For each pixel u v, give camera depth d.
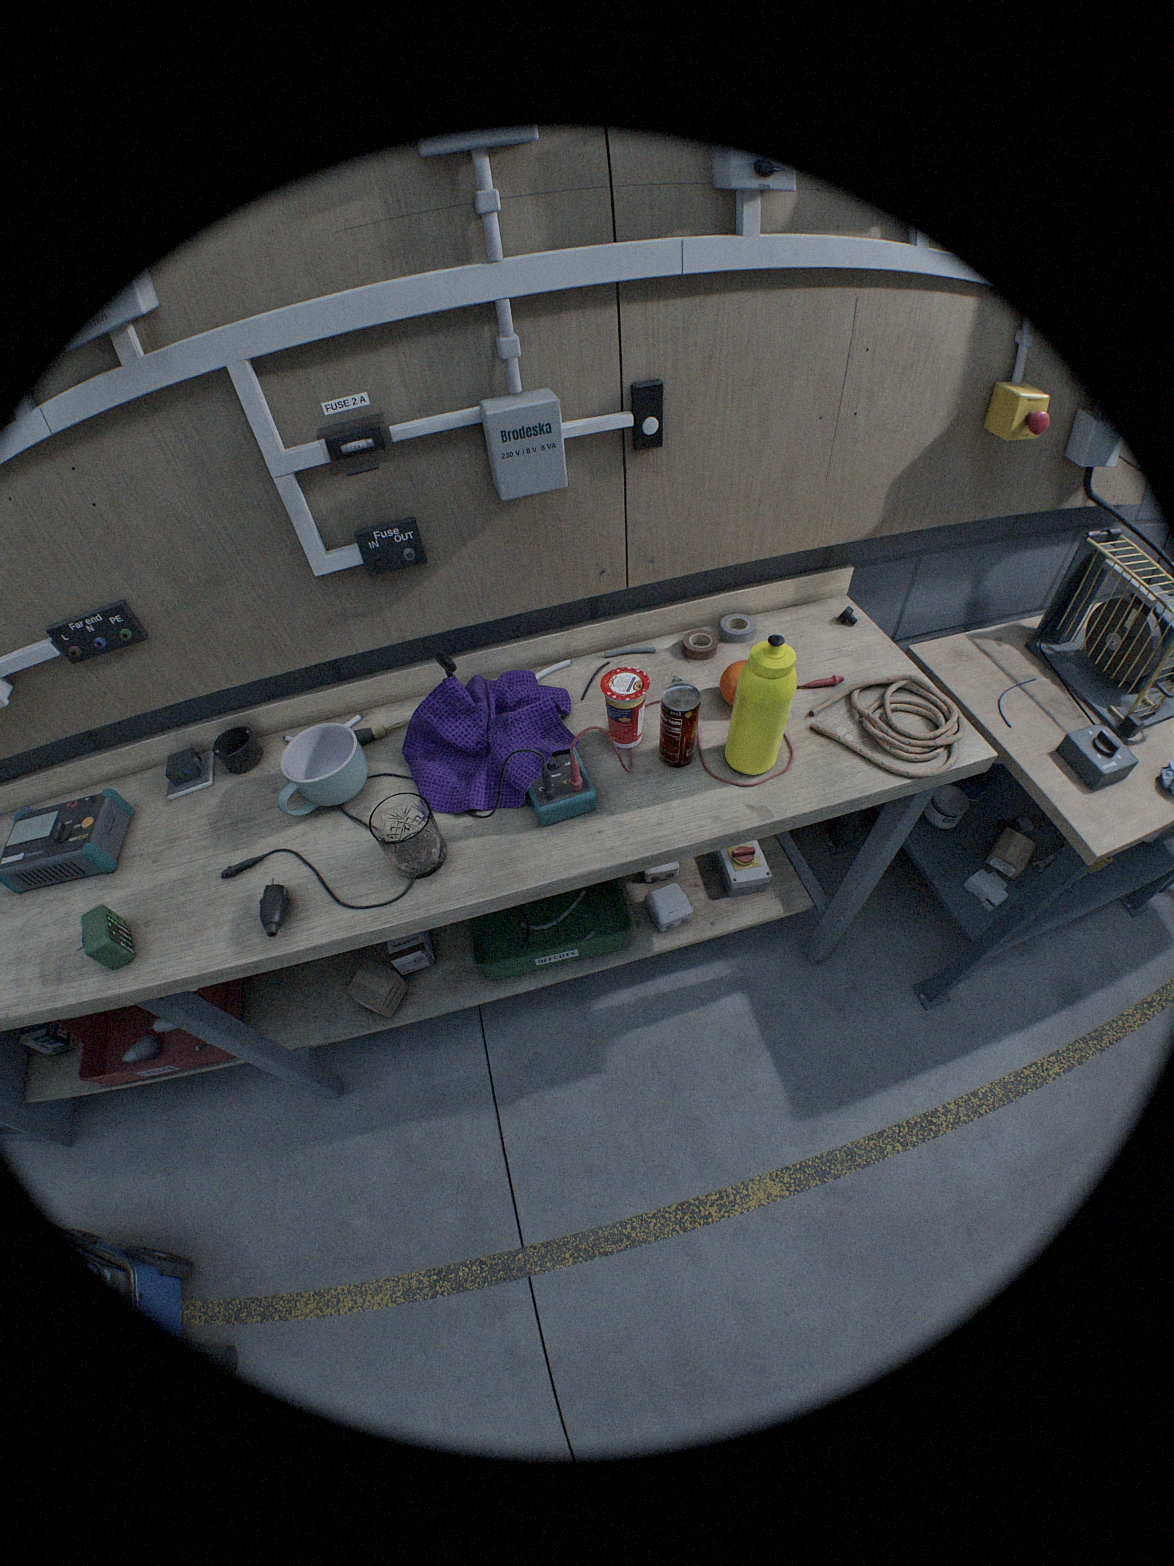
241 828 0.871
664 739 0.817
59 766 0.927
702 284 0.616
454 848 0.806
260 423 0.611
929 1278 1.021
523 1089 1.378
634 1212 1.190
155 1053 1.274
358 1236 1.203
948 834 1.410
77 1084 1.266
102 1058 1.291
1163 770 0.870
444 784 0.865
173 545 0.698
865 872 1.123
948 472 0.884
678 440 0.761
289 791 0.800
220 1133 1.364
